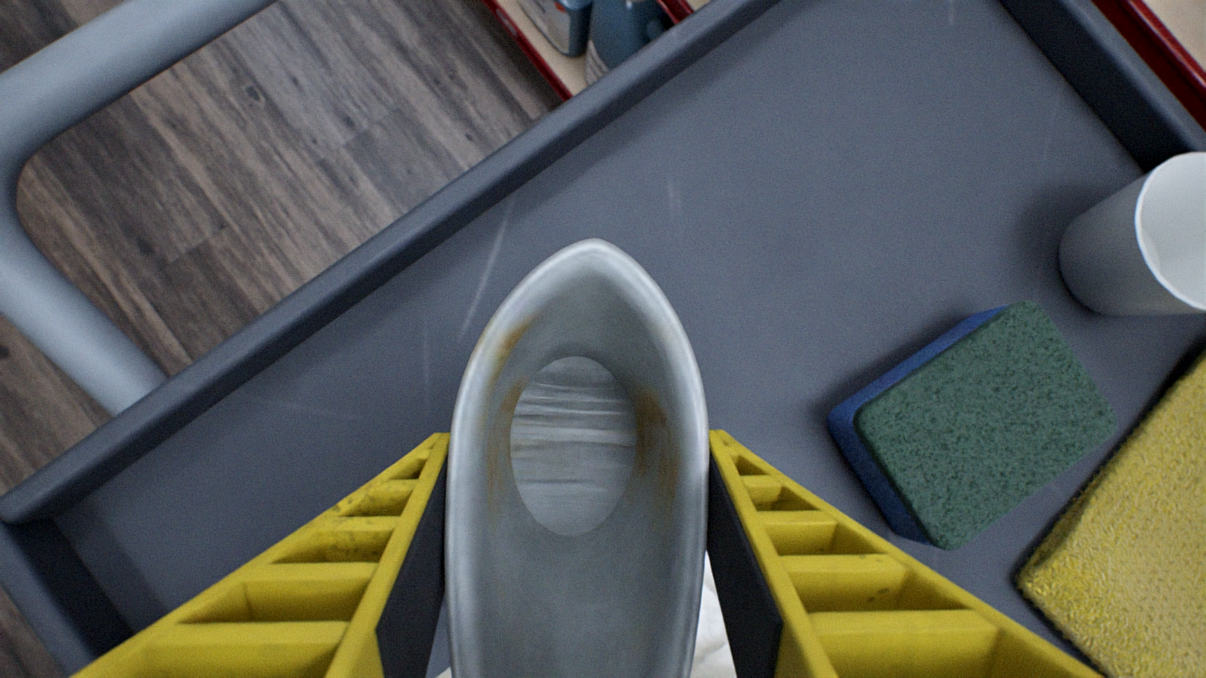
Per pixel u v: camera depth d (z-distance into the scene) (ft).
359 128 3.813
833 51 0.992
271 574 0.286
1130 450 0.924
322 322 0.851
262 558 0.295
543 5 3.245
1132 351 0.967
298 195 3.730
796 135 0.969
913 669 0.263
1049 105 1.011
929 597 0.282
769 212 0.949
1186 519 0.906
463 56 3.925
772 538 0.329
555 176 0.929
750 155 0.958
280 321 0.792
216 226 3.669
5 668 3.288
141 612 0.809
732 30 0.955
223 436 0.845
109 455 0.762
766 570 0.288
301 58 3.840
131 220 3.634
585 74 3.413
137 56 0.771
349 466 0.853
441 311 0.890
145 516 0.824
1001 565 0.908
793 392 0.916
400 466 0.379
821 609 0.299
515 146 0.846
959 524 0.803
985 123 0.997
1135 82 0.941
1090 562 0.867
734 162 0.955
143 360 0.857
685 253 0.930
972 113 0.998
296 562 0.309
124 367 0.831
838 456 0.909
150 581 0.815
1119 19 1.250
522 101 3.919
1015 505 0.812
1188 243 0.940
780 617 0.265
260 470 0.843
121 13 0.756
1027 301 0.852
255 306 3.628
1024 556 0.912
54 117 0.763
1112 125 1.004
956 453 0.815
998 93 1.006
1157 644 0.845
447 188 0.832
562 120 0.856
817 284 0.940
